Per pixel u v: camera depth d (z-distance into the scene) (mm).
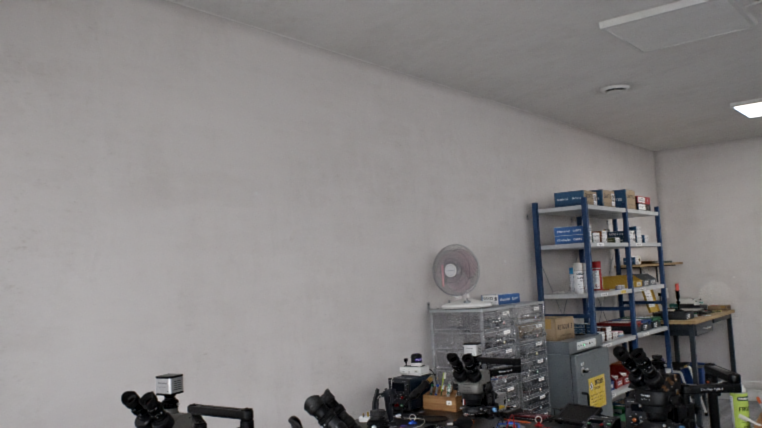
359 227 3824
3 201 2402
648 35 3685
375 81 4050
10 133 2441
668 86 4931
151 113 2883
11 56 2468
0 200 2395
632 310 5581
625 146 7109
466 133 4768
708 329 6438
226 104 3190
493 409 2911
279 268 3347
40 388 2440
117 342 2676
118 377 2666
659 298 7331
